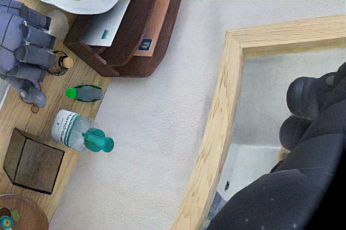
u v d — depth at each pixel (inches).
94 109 20.26
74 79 19.25
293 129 2.68
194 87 14.34
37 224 14.99
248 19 13.43
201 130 12.31
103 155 17.04
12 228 14.17
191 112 13.52
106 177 15.55
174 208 10.66
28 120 16.52
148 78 18.08
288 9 11.06
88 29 18.63
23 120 16.28
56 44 18.45
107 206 13.91
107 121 18.89
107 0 17.28
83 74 19.82
